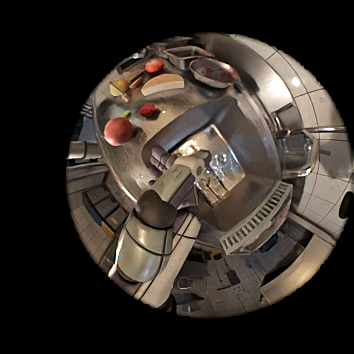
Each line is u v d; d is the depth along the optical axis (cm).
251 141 29.6
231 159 51.6
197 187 49.6
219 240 31.2
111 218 43.9
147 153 18.1
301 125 11.8
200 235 26.6
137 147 14.1
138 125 12.5
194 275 60.6
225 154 49.5
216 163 49.4
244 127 26.8
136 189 16.2
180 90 12.8
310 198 21.0
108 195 59.3
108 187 63.6
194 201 5.2
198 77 9.4
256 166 39.0
